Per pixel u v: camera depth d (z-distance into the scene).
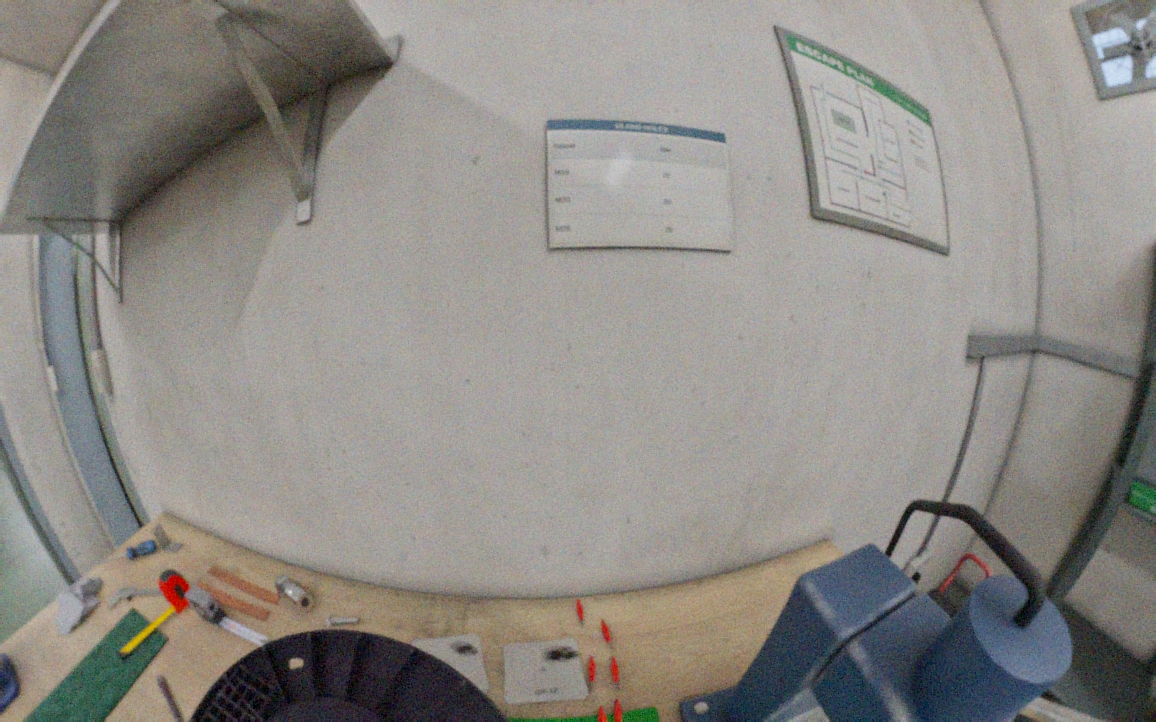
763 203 0.364
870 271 0.397
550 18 0.285
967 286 0.429
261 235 0.307
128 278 0.250
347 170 0.309
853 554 0.184
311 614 0.333
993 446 0.601
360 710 0.125
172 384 0.324
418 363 0.372
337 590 0.403
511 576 0.452
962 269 0.418
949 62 0.290
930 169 0.357
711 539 0.469
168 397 0.327
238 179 0.278
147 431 0.329
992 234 0.410
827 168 0.351
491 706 0.167
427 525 0.421
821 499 0.482
